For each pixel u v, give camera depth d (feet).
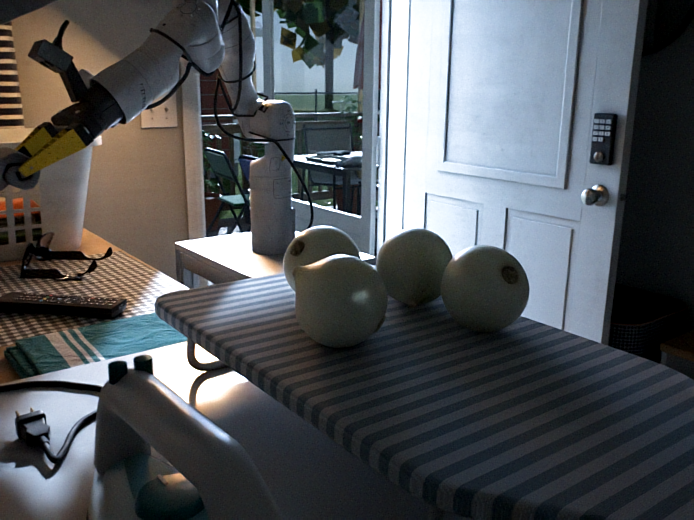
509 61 7.465
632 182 8.954
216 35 3.304
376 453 1.498
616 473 1.410
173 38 3.177
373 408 1.674
